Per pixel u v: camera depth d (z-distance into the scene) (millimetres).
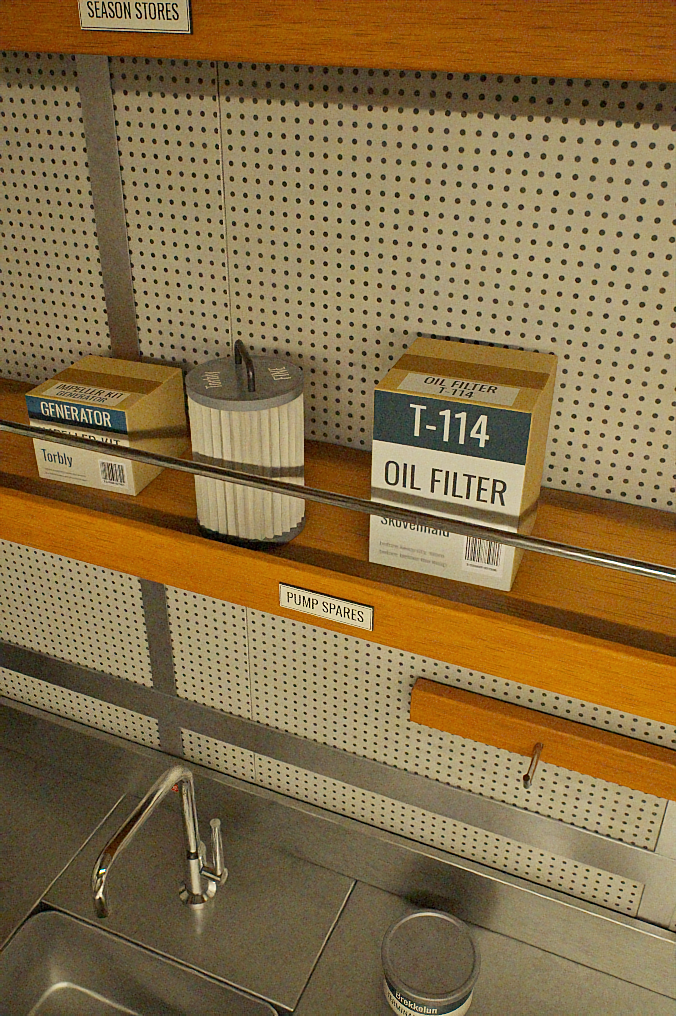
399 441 555
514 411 520
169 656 973
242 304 735
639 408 644
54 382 688
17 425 605
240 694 959
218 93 662
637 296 609
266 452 587
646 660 491
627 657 494
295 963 918
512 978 905
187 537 592
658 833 819
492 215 623
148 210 729
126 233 746
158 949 930
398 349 698
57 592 1002
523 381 554
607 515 662
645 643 537
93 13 442
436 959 865
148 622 961
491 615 523
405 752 900
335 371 730
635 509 669
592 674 508
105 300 786
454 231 638
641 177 574
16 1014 974
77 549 632
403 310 681
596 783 821
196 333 766
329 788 972
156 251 744
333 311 705
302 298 711
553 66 374
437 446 548
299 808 985
